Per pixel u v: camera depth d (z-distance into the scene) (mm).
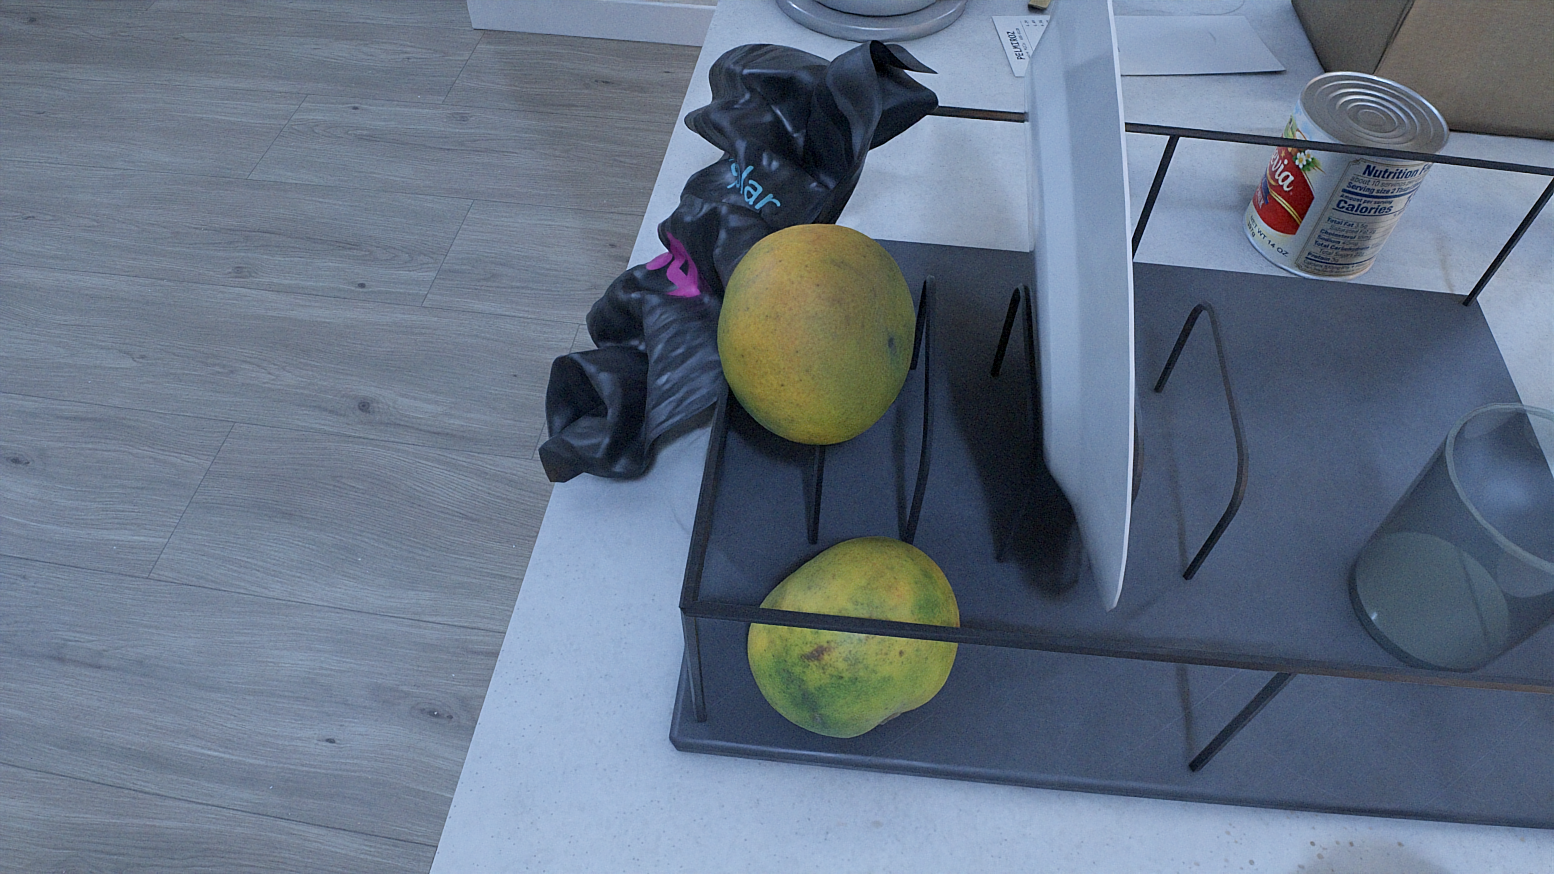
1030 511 466
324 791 1298
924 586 358
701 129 492
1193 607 437
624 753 408
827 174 454
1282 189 562
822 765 400
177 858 1240
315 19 2420
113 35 2385
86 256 1905
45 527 1533
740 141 448
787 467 480
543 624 442
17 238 1937
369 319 1808
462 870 379
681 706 408
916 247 573
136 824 1264
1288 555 454
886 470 479
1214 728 404
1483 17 609
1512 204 629
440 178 2049
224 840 1256
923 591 357
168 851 1245
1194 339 534
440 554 1517
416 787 1304
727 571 445
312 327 1795
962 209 612
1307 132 533
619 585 454
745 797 398
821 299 340
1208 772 393
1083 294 294
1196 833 390
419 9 2446
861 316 345
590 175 2058
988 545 455
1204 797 390
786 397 347
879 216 607
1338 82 552
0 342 1768
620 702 421
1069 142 299
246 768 1313
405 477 1601
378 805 1289
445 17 2423
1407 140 523
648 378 439
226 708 1363
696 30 2317
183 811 1276
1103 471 303
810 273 342
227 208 1991
